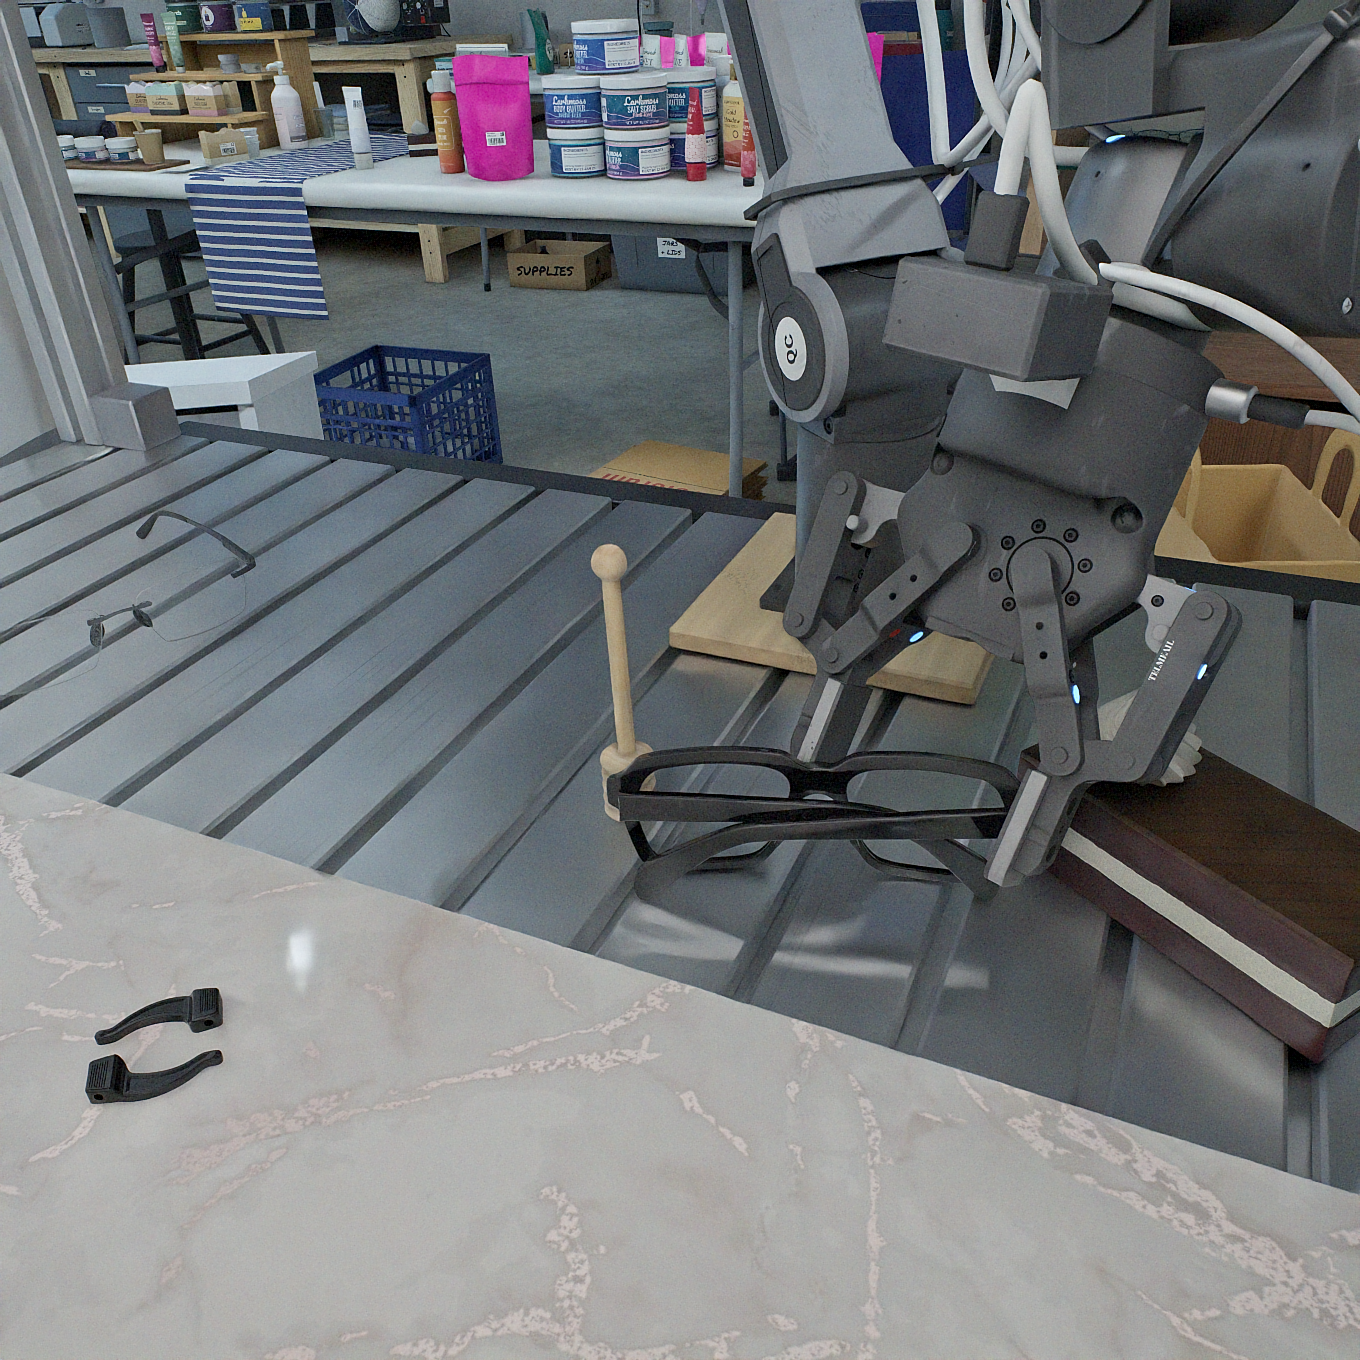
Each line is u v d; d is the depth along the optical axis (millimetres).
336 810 452
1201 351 349
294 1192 310
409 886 413
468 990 368
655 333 3942
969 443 350
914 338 298
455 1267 290
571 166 2116
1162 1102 325
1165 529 1584
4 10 702
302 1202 307
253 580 628
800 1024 351
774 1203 301
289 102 2589
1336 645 528
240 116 2571
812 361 479
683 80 2067
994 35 2869
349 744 491
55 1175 317
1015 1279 282
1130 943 393
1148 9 310
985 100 371
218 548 666
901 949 378
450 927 393
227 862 426
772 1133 319
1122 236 335
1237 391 335
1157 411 331
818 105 480
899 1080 333
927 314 294
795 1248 291
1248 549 1720
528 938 387
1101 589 346
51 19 5043
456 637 579
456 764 475
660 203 1950
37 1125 331
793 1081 334
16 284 773
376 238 5522
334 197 2215
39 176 751
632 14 4524
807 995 363
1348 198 277
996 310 282
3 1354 276
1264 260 294
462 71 2072
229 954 386
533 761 475
